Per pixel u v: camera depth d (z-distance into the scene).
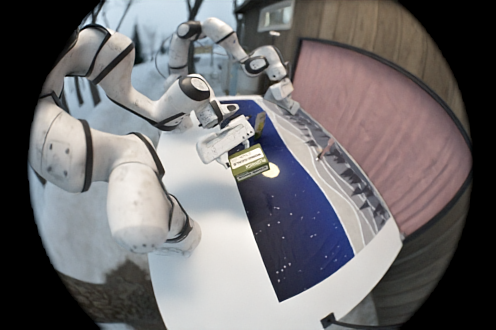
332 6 0.565
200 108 0.369
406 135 0.431
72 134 0.065
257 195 0.601
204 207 0.534
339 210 0.576
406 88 0.335
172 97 0.278
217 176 0.647
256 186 0.632
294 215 0.550
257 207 0.561
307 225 0.520
